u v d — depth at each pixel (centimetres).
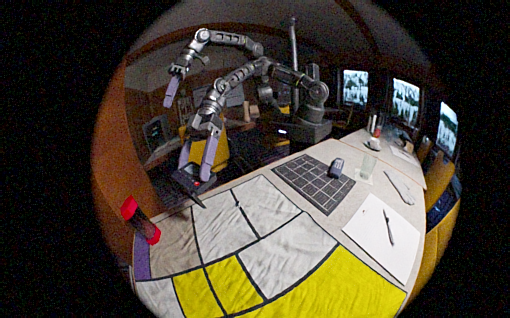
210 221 29.9
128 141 26.9
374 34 65.7
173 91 21.5
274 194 38.9
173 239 22.2
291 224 28.1
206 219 30.3
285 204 35.2
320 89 42.3
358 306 7.8
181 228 26.2
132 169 29.9
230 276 17.6
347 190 37.1
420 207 20.4
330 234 25.4
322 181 42.3
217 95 26.6
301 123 54.6
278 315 10.4
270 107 68.5
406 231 16.9
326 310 9.8
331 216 30.0
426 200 33.2
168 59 120.4
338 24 90.3
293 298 13.6
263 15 91.4
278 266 20.2
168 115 228.2
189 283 13.2
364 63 179.6
